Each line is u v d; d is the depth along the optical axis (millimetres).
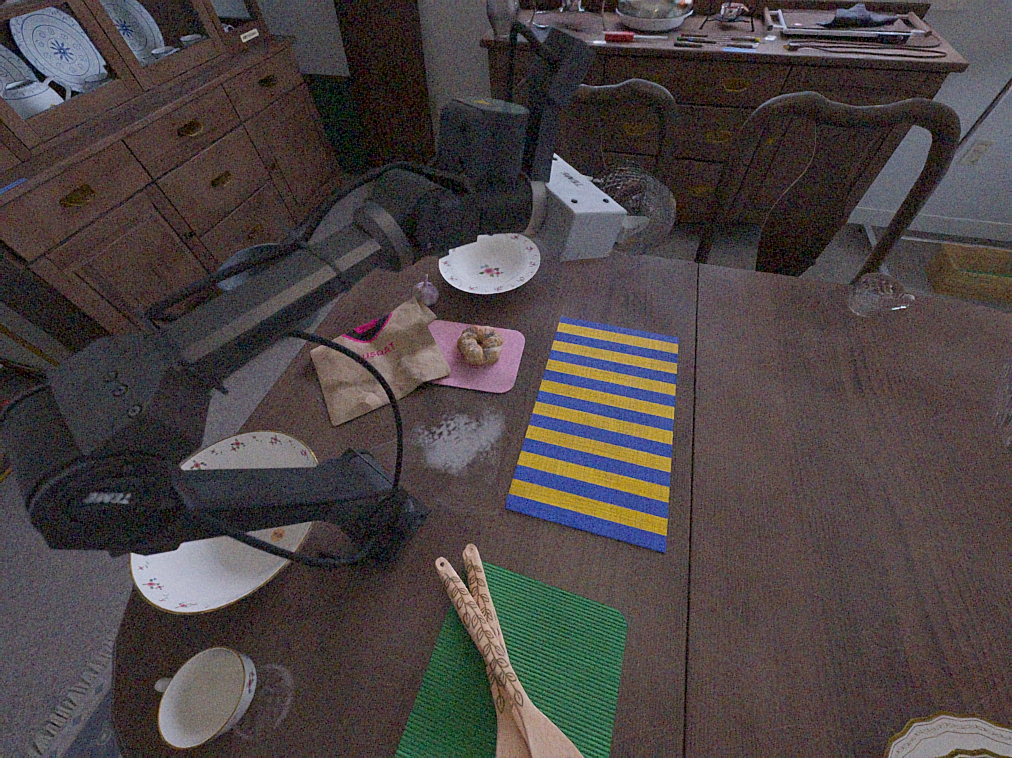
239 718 445
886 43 1436
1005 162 1853
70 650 1162
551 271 921
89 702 1085
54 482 206
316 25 2196
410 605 535
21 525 1382
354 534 508
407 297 886
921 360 741
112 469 222
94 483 219
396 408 410
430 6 1989
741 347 773
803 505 594
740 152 914
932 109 794
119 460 224
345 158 2659
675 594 532
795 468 628
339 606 537
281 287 271
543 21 1735
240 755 453
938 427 660
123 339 250
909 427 662
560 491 616
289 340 1847
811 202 953
